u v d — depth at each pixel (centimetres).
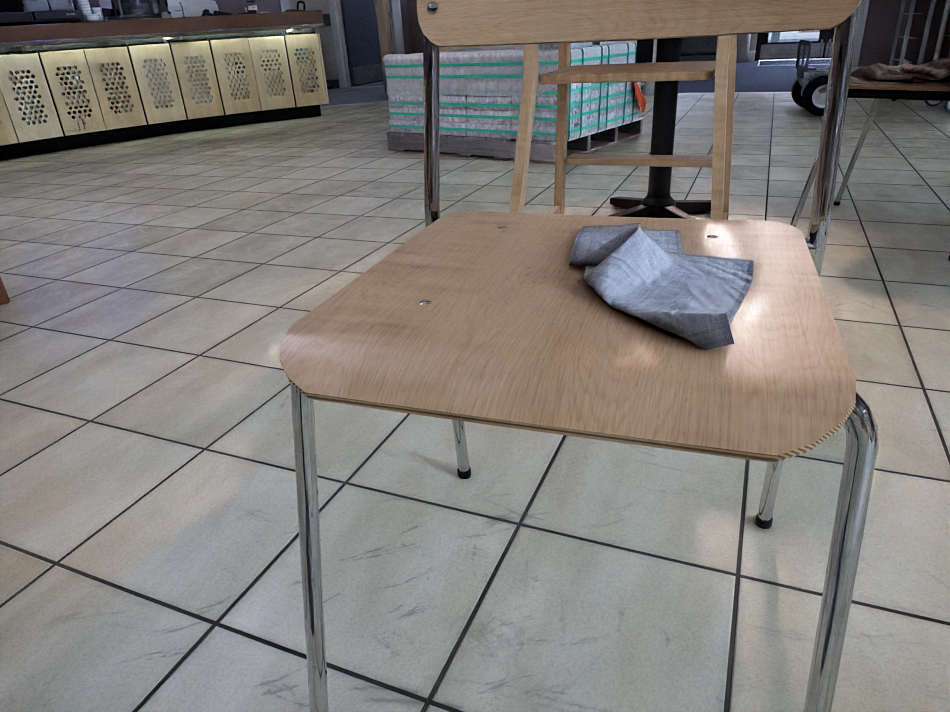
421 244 67.2
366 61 946.0
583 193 273.1
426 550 90.5
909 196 242.8
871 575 81.9
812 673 47.5
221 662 75.8
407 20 666.8
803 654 72.4
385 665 74.3
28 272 217.7
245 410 127.6
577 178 299.9
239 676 73.9
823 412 36.4
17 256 236.2
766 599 79.6
